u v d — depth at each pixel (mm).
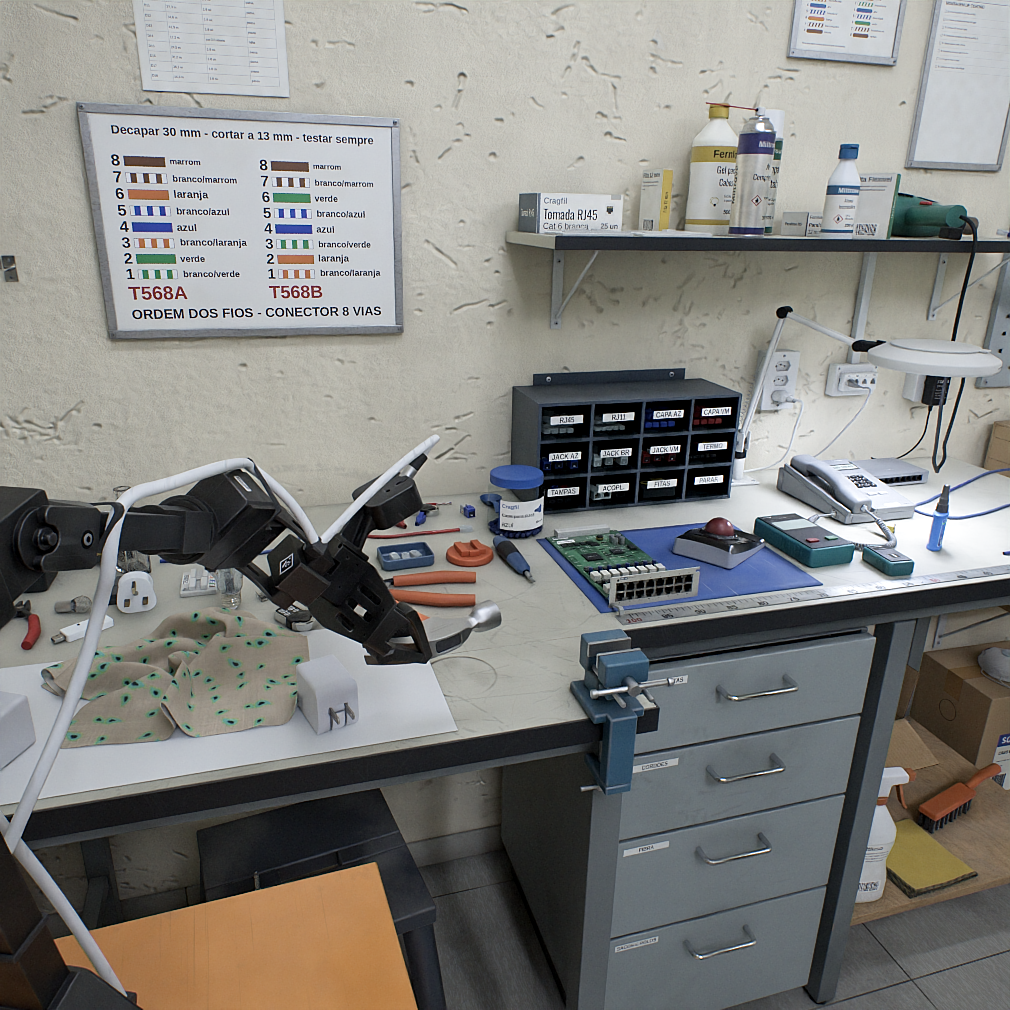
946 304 1752
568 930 1403
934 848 1619
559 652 1012
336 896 708
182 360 1342
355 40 1262
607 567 1220
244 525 558
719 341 1621
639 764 1163
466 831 1844
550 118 1385
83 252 1250
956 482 1695
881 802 1435
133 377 1329
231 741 830
